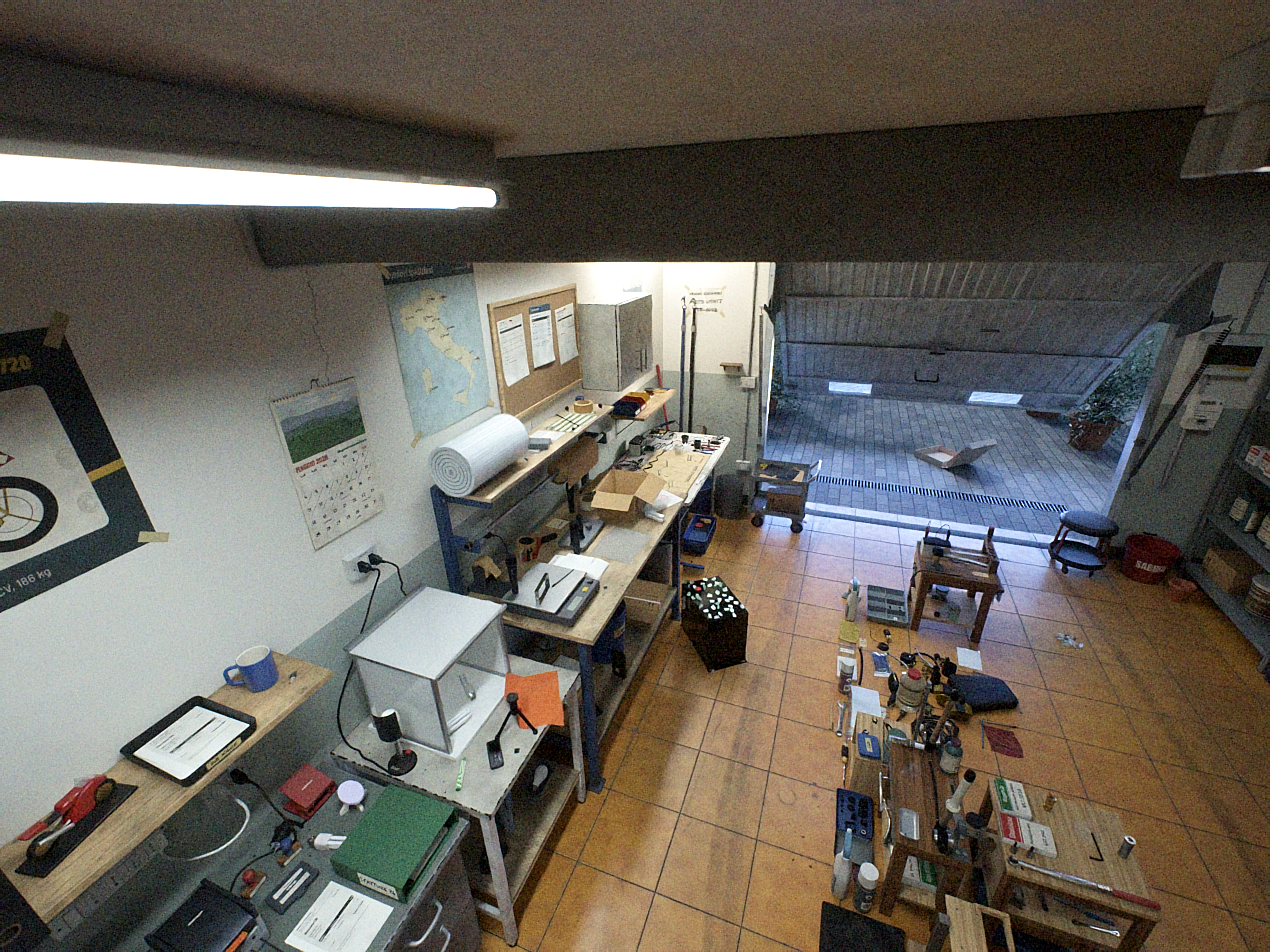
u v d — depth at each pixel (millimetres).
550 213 1133
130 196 477
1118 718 2829
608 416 3794
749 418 4687
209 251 1346
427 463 2164
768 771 2610
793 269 4043
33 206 1053
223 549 1469
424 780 1785
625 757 2694
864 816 2386
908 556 4216
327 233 1352
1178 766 2582
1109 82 600
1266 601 3273
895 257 948
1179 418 3637
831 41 433
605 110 676
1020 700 2949
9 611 1093
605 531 2900
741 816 2414
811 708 2935
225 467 1446
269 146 586
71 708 1206
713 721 2874
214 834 1545
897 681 2978
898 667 3185
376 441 1910
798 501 4495
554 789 2314
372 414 1879
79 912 1238
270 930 1412
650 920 2063
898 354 4699
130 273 1206
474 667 2202
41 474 1109
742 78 540
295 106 609
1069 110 762
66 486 1148
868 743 2454
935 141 867
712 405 4759
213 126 534
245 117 560
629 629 3167
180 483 1351
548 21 374
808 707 2941
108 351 1187
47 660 1157
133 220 1199
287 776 1745
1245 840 2271
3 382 1043
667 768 2634
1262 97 470
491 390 2496
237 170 656
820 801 2467
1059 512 4773
